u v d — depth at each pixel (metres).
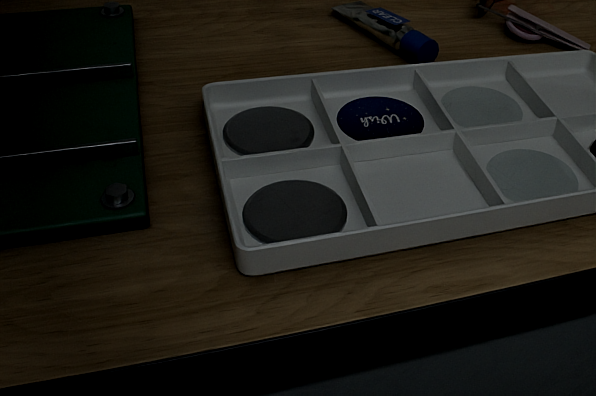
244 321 0.341
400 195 0.428
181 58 0.528
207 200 0.407
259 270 0.361
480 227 0.406
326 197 0.412
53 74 0.455
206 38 0.557
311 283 0.367
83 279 0.347
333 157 0.438
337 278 0.373
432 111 0.498
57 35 0.510
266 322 0.343
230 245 0.381
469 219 0.399
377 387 0.426
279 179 0.425
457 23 0.634
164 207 0.397
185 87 0.497
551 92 0.549
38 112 0.432
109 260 0.360
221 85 0.469
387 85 0.520
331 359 0.360
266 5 0.616
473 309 0.381
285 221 0.391
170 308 0.341
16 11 0.555
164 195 0.405
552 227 0.428
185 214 0.395
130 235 0.376
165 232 0.382
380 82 0.516
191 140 0.450
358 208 0.413
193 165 0.430
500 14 0.618
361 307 0.359
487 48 0.603
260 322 0.342
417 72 0.518
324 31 0.590
